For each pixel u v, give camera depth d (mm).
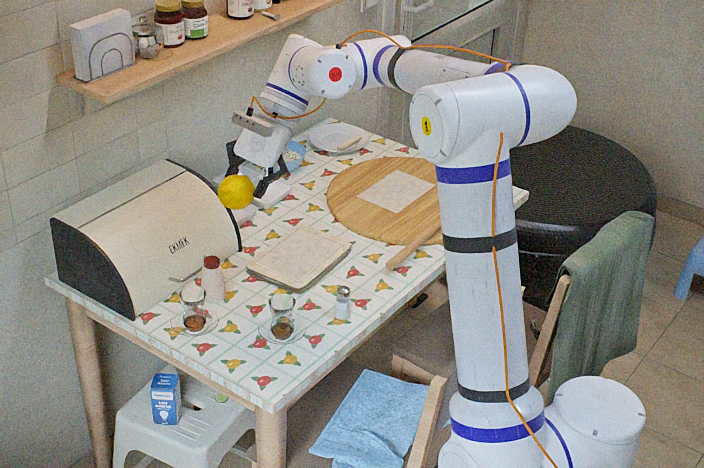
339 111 3292
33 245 2383
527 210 3442
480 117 1463
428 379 2689
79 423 2765
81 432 2786
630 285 2574
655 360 3427
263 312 2343
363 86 2030
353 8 3142
